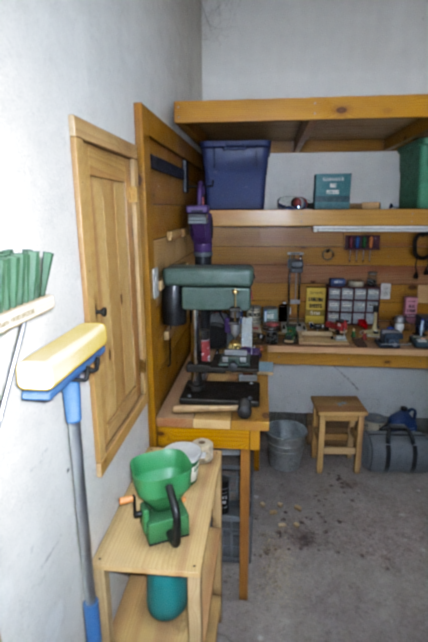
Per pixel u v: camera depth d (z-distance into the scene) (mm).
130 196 1472
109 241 1298
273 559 2247
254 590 2065
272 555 2273
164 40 1914
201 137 2582
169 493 1184
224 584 2099
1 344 766
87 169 1110
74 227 1049
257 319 3196
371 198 3117
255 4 2899
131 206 1490
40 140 883
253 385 2021
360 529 2454
